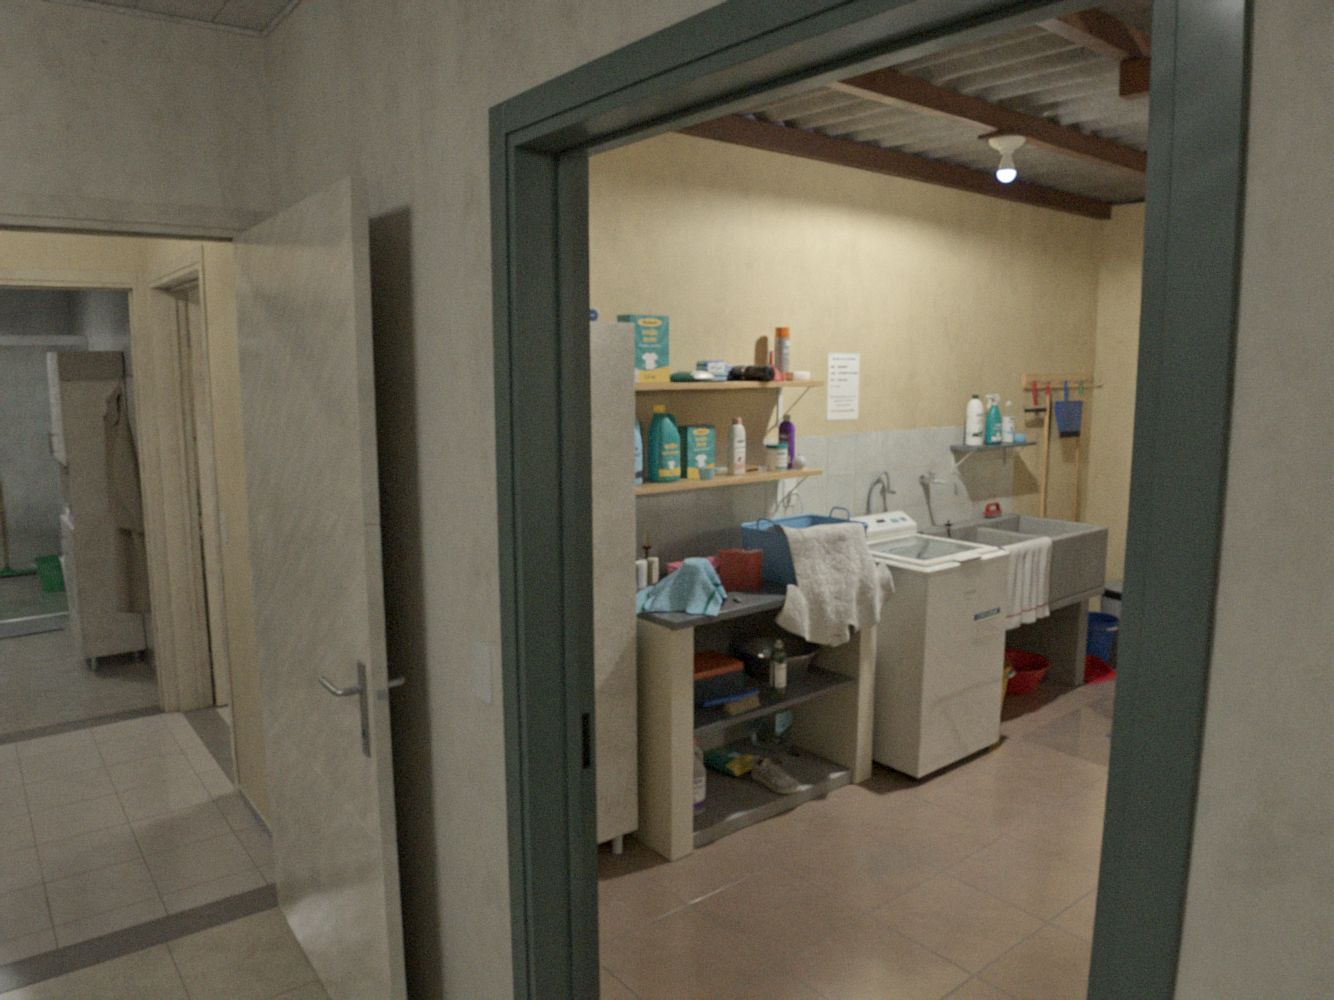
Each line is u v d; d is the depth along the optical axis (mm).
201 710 4646
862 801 3693
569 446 1711
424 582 2048
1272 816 742
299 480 2260
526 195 1613
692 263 3729
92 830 3408
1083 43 2530
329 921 2418
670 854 3242
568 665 1762
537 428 1678
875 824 3505
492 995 1972
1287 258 701
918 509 4826
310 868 2530
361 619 1954
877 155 4251
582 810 1832
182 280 3980
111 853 3247
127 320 4922
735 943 2776
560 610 1750
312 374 2099
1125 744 836
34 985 2516
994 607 4026
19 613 6436
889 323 4526
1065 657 5006
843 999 2516
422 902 2240
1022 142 3558
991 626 4025
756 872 3175
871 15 985
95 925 2813
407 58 1899
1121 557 5794
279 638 2570
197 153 2578
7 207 2305
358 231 1819
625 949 2747
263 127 2680
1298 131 685
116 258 4263
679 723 3195
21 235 4015
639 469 3456
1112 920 857
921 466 4805
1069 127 3877
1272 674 735
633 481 3102
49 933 2762
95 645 5189
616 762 3184
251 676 3379
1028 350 5326
